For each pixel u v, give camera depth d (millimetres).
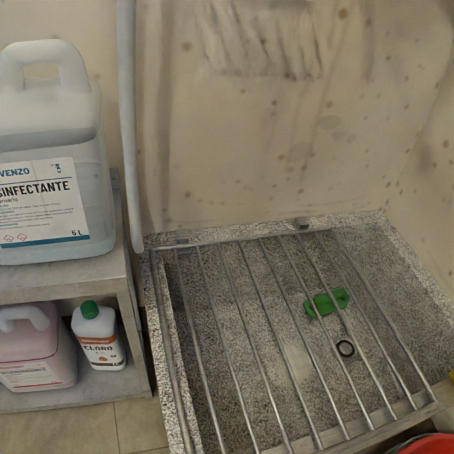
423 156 712
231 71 505
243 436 651
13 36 371
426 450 567
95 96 361
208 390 462
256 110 568
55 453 679
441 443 541
